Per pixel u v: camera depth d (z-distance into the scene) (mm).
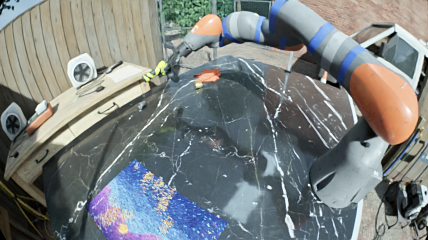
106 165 494
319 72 2307
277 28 403
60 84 825
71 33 728
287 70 1210
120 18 1059
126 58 1334
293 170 483
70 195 351
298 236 297
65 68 819
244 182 463
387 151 880
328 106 799
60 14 537
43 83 660
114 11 969
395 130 138
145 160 530
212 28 604
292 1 315
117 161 516
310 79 1115
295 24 328
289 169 488
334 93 942
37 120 468
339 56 265
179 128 670
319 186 405
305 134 621
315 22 290
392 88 139
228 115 738
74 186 388
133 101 864
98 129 662
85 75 845
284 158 528
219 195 430
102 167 484
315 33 300
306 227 313
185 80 1060
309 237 285
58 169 427
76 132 678
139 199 404
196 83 932
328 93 936
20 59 357
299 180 448
